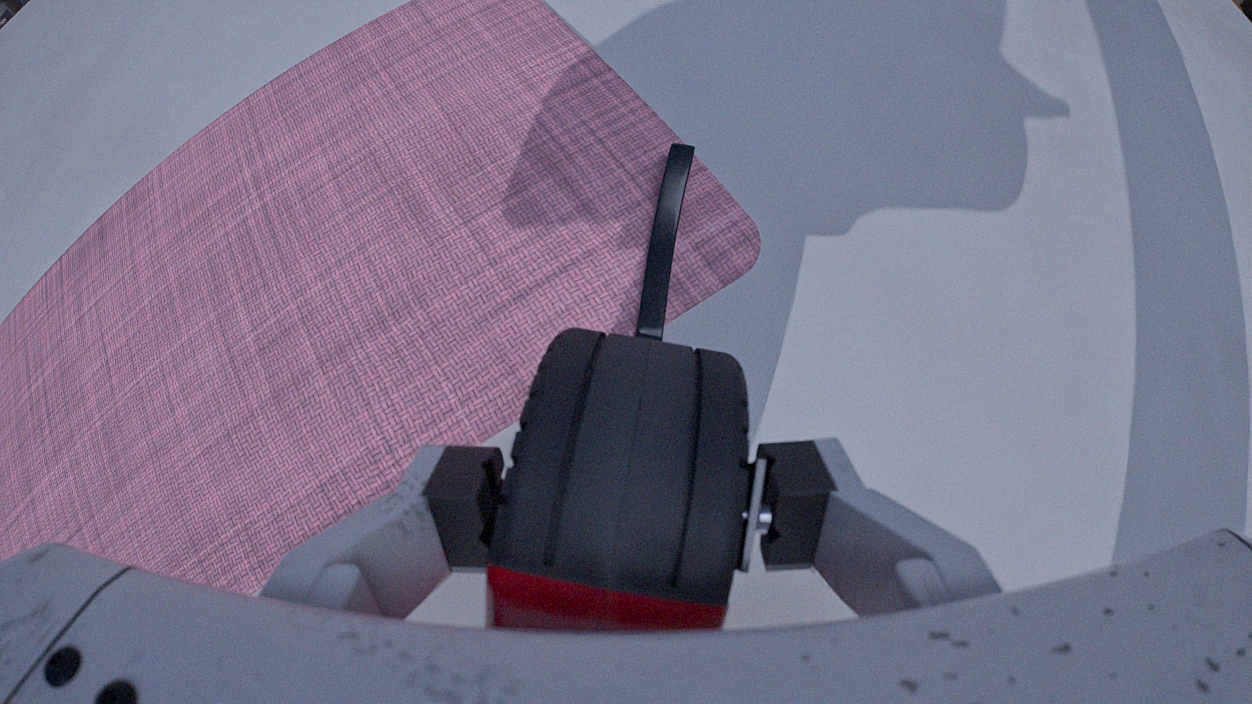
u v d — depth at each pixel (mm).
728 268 168
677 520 75
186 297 166
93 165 190
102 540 139
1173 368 162
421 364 159
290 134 186
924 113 192
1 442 147
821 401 158
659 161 180
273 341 161
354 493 148
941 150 187
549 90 189
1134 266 175
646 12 205
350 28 206
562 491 78
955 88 198
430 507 81
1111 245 178
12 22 264
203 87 200
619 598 73
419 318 163
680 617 73
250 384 157
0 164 199
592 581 73
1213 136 209
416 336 162
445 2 207
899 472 152
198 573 139
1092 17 230
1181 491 147
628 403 84
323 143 184
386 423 154
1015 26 217
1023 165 187
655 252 166
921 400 158
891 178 182
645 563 74
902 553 66
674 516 75
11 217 184
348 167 180
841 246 173
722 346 163
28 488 142
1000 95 199
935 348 163
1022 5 224
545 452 79
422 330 162
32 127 205
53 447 148
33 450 147
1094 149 193
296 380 157
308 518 145
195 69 205
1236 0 1794
